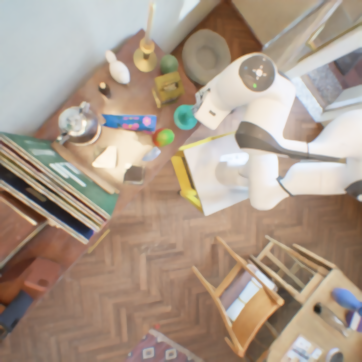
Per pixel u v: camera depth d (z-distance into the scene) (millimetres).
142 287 1834
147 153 850
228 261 2016
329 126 507
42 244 804
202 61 1672
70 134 675
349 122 465
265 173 771
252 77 383
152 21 568
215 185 1143
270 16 1553
